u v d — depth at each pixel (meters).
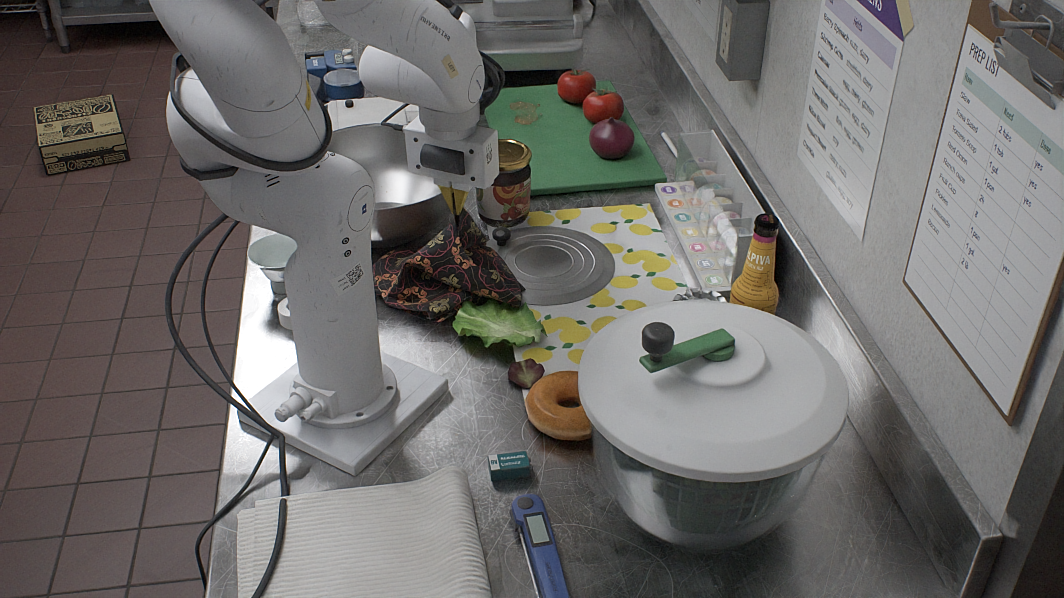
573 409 1.224
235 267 3.137
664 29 1.990
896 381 1.165
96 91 4.123
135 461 2.481
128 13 4.355
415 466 1.198
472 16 2.132
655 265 1.528
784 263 1.434
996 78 0.926
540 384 1.258
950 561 1.047
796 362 1.076
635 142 1.809
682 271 1.517
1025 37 0.879
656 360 1.022
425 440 1.233
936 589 1.060
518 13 2.129
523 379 1.318
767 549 1.102
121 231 3.297
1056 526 0.933
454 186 1.390
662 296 1.466
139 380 2.718
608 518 1.136
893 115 1.142
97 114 3.710
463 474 1.156
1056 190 0.855
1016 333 0.926
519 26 2.026
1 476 2.438
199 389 2.691
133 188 3.513
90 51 4.442
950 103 1.006
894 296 1.175
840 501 1.157
